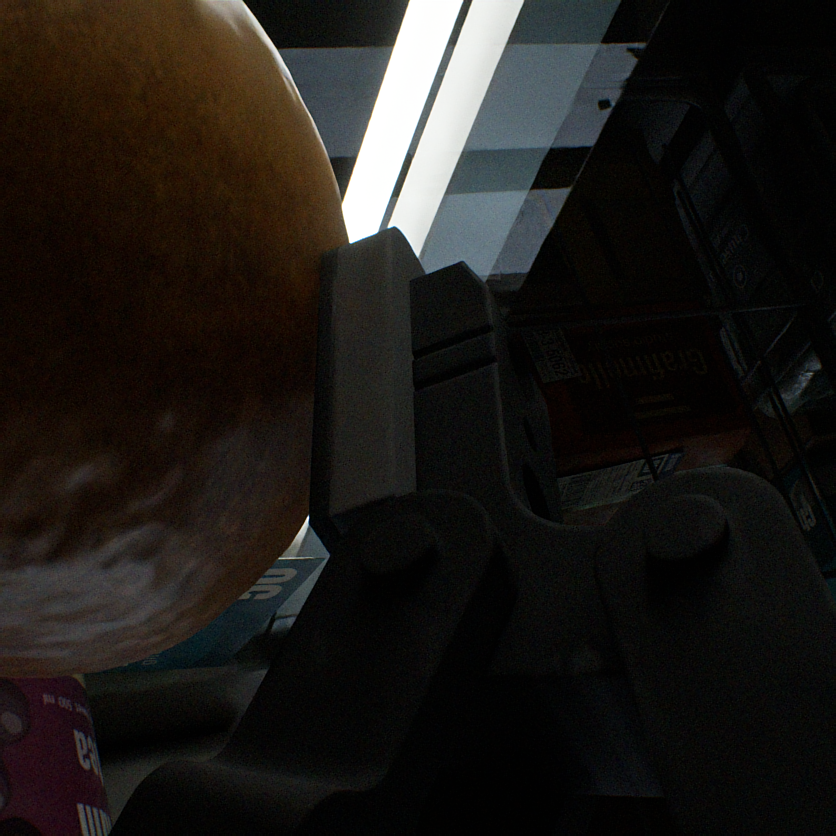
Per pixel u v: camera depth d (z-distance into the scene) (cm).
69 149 10.1
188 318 11.2
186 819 7.9
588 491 135.3
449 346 11.8
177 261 11.0
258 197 11.8
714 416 133.1
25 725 28.2
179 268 11.0
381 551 9.3
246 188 11.7
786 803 7.0
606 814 109.2
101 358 10.6
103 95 10.4
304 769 8.4
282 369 12.4
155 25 11.1
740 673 7.7
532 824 9.9
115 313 10.6
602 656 8.8
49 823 27.4
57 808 27.8
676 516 8.5
